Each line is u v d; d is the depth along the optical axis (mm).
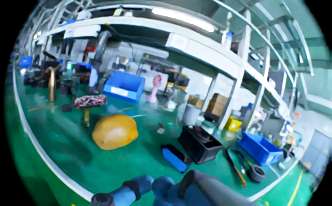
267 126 996
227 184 155
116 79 570
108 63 3197
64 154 86
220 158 265
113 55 3159
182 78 1727
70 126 154
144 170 158
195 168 202
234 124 632
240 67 484
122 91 460
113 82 534
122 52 3161
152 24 411
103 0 1417
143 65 3303
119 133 164
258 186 130
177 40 432
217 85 3632
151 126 348
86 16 350
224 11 1266
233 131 636
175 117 537
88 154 126
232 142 423
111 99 452
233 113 1165
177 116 566
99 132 137
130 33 609
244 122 835
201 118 646
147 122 367
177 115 588
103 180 98
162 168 179
